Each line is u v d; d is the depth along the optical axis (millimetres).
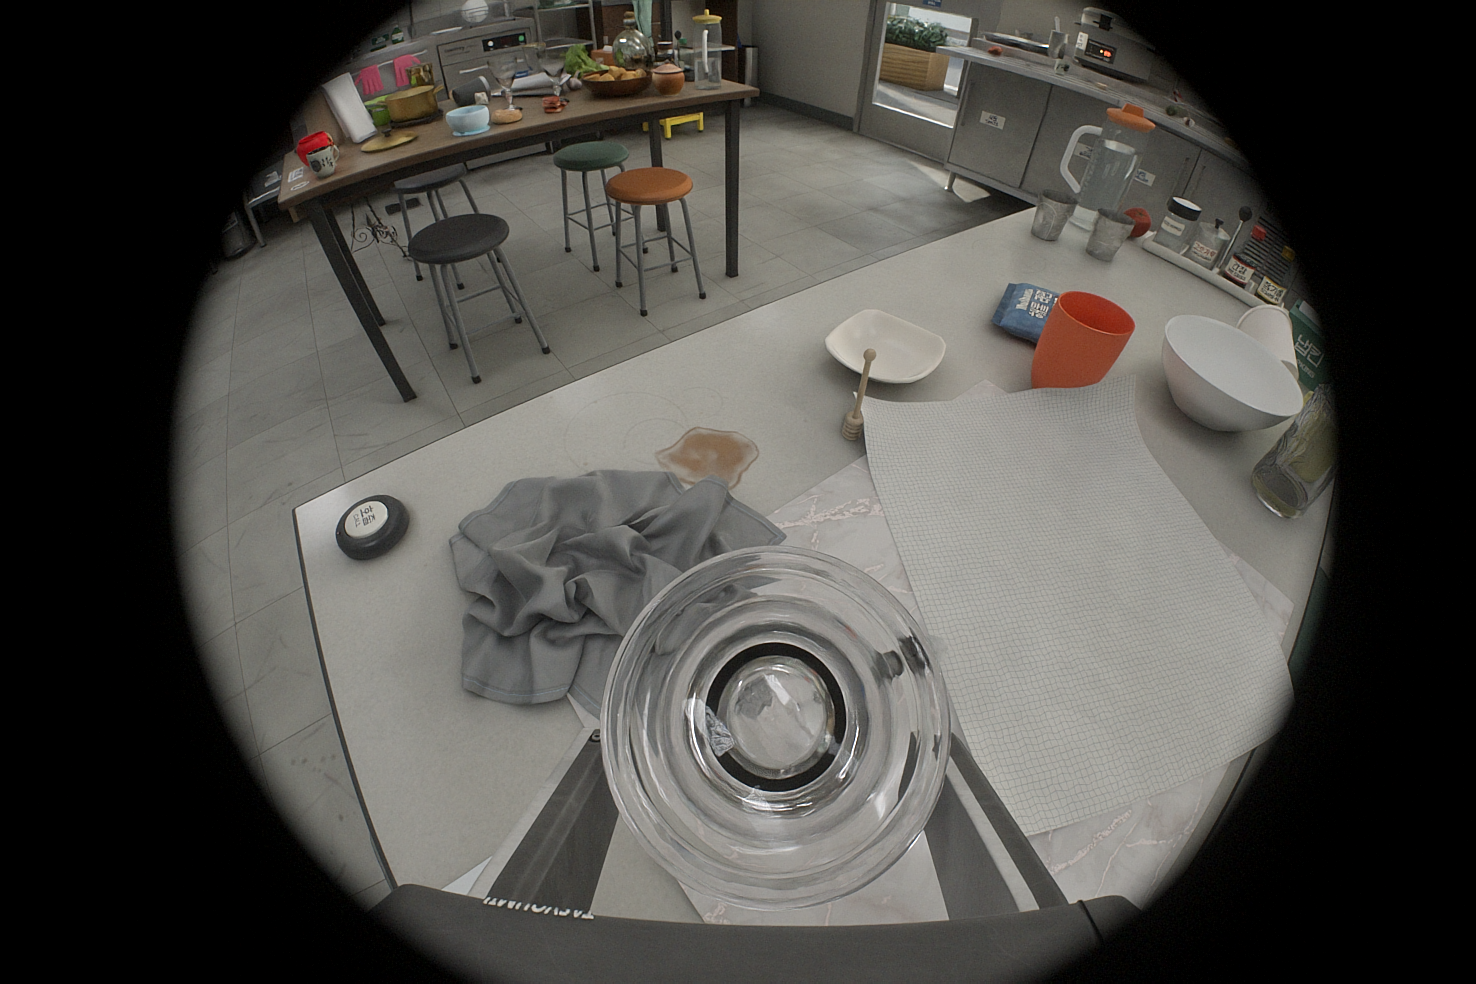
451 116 1283
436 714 349
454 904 52
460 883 279
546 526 443
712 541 447
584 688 366
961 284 787
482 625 389
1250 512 498
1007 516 483
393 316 2050
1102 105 2227
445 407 1675
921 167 3485
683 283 2245
